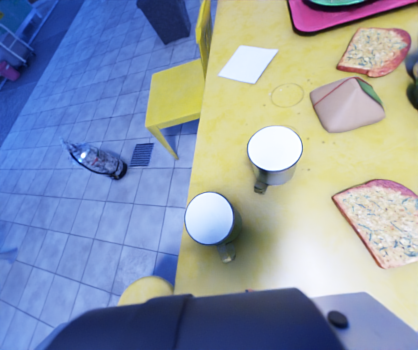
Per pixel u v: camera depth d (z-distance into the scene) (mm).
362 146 327
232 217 272
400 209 268
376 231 268
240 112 450
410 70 346
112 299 1165
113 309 55
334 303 68
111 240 1336
